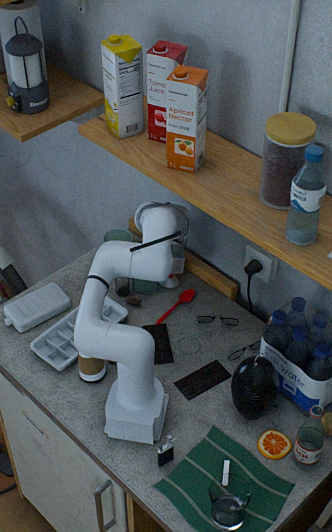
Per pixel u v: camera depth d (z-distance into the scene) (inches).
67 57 81.21
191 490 61.40
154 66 62.46
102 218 93.30
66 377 70.16
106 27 73.48
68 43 79.65
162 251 62.66
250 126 65.27
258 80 61.75
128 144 67.30
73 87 79.48
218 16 61.53
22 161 102.09
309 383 63.77
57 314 75.92
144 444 64.75
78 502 78.70
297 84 58.90
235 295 78.49
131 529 70.56
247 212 60.11
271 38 58.49
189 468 62.90
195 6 63.04
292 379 65.74
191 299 77.47
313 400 64.97
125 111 66.16
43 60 78.26
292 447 64.60
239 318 75.91
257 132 64.97
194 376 69.93
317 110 58.63
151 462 63.43
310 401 65.18
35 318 74.15
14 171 105.42
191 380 69.71
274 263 70.90
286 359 64.86
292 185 54.33
